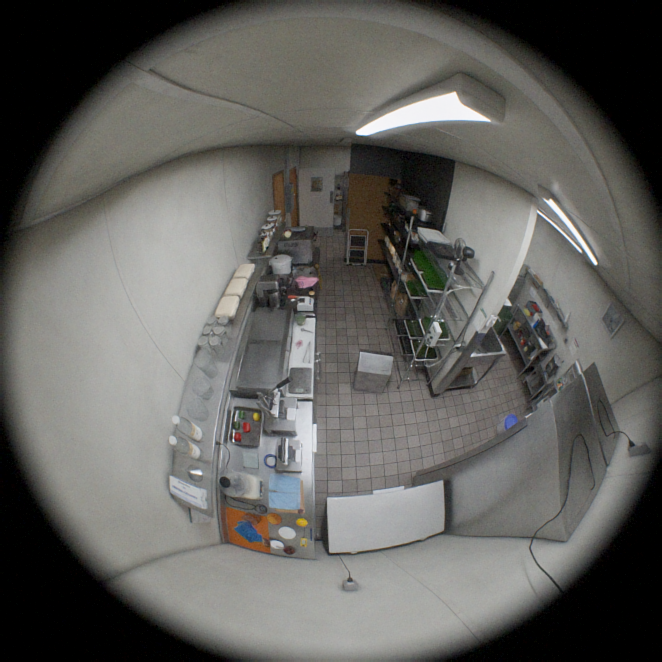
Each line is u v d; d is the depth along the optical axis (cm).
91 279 25.2
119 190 23.3
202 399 97.3
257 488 107.3
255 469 128.6
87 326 25.5
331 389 276.6
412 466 207.0
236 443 135.2
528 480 41.9
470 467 102.2
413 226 266.3
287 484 123.0
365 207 383.1
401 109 23.3
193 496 54.7
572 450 24.8
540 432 49.9
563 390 50.5
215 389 102.4
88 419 17.7
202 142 47.6
